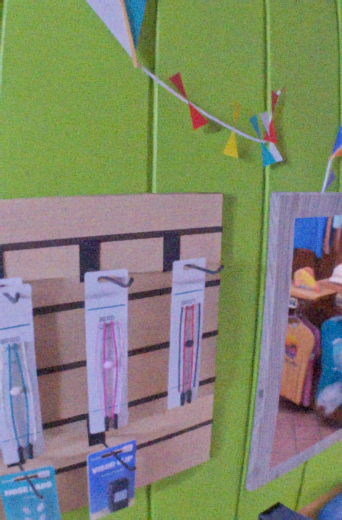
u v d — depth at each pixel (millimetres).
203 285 584
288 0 666
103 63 512
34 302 499
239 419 760
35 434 456
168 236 586
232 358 721
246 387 754
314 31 712
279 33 665
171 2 547
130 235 555
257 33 639
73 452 559
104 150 535
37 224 486
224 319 695
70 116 503
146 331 593
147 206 562
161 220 577
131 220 553
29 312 437
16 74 456
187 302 573
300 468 918
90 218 521
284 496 908
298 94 709
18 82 460
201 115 583
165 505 699
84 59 498
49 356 519
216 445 740
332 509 889
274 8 651
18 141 474
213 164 632
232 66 623
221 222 635
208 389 677
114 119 535
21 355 439
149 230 570
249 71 642
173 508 712
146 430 622
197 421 677
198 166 618
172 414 645
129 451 556
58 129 498
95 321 498
